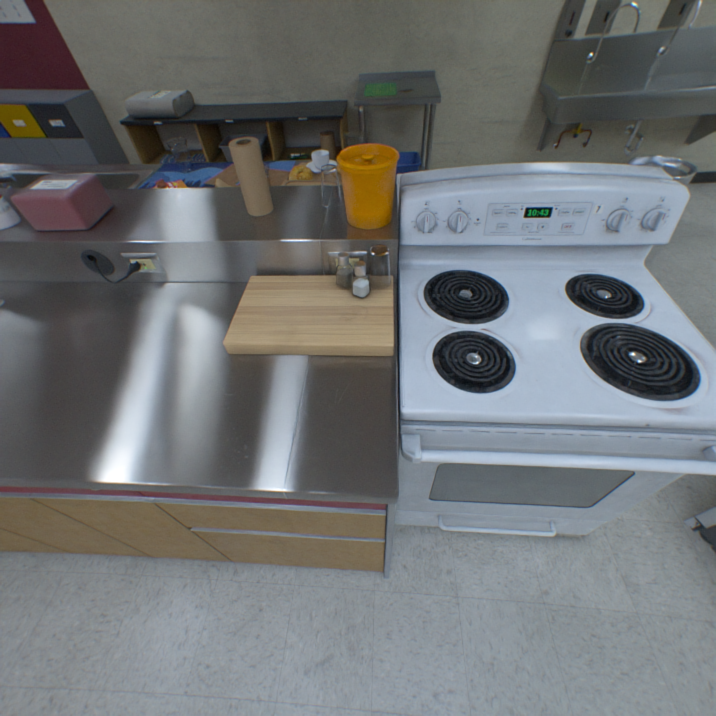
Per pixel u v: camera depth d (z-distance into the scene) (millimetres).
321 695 1146
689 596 1283
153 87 3060
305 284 1032
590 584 1311
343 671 1180
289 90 3006
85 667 1226
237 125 3211
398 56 2796
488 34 2675
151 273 1121
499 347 890
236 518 901
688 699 1121
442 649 1206
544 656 1187
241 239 1017
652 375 805
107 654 1243
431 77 2855
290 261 1055
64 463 734
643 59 2706
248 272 1094
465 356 864
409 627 1248
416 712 1114
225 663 1208
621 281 1035
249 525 940
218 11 2681
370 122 3143
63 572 1416
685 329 907
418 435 861
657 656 1183
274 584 1351
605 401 775
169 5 2681
